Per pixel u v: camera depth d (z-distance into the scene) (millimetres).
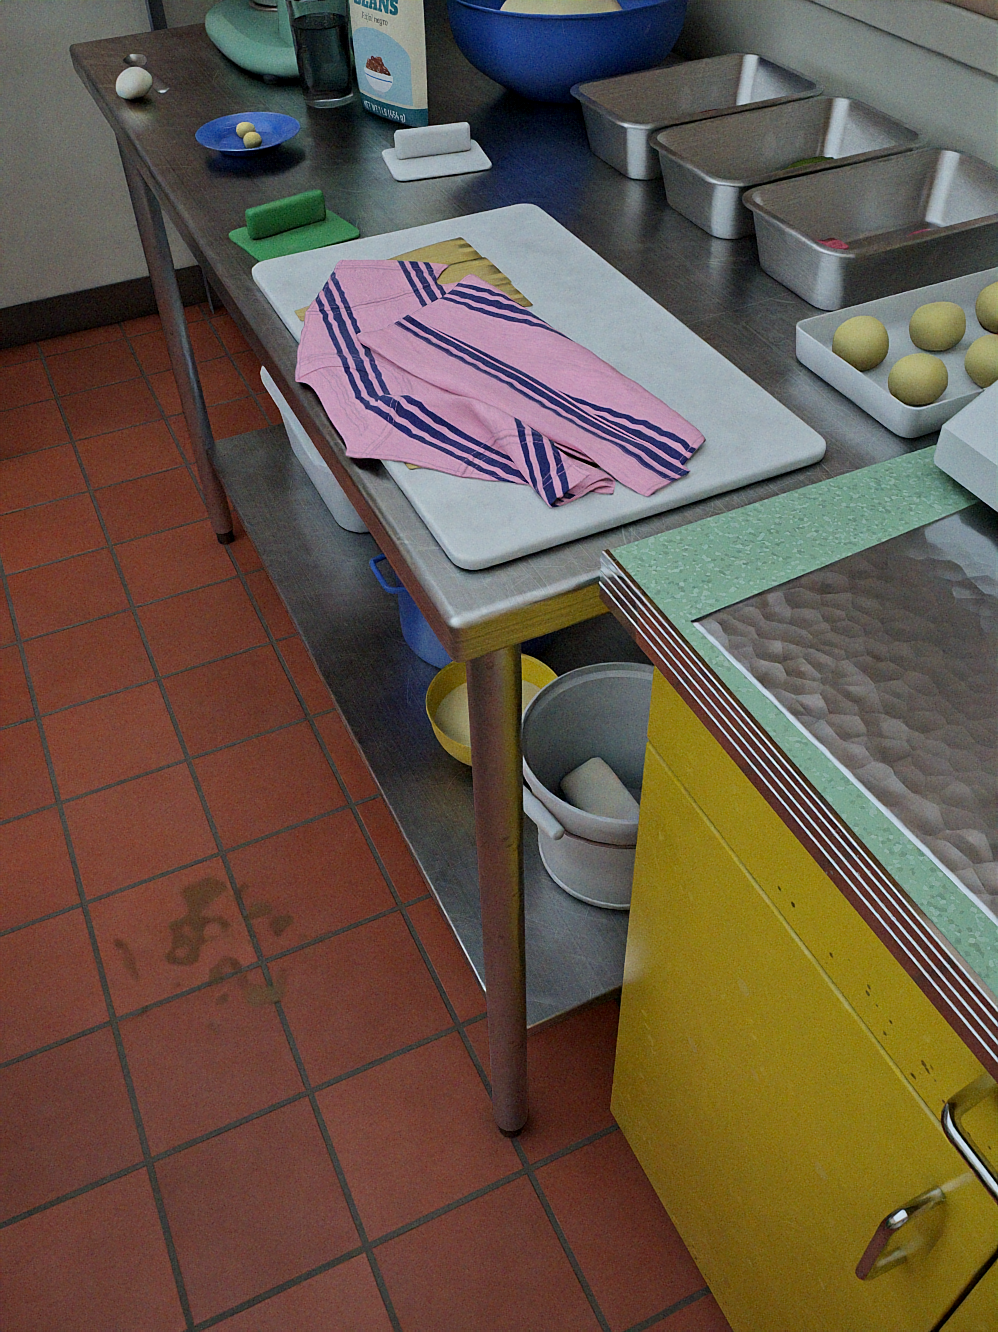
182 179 1260
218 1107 1418
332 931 1594
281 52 1461
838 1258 836
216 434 2497
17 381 2684
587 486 800
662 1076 1081
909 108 1198
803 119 1201
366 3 1288
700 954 896
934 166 1099
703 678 647
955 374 920
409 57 1287
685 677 666
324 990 1529
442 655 1617
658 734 835
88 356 2758
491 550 763
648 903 967
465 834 1432
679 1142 1097
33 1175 1363
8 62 2424
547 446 799
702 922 871
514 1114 1325
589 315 989
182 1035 1488
